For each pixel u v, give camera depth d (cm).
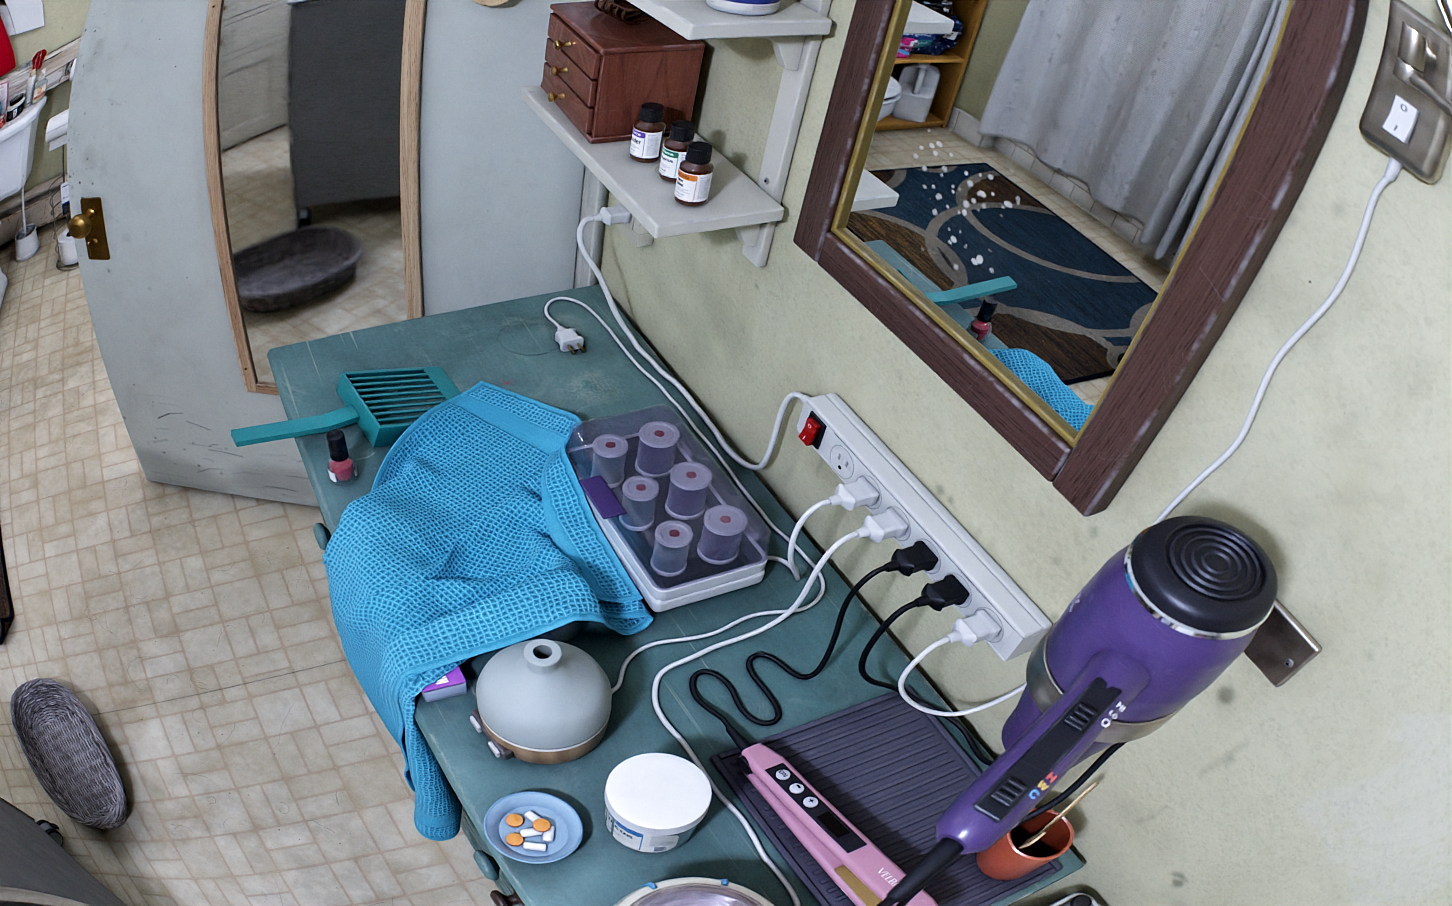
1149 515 72.2
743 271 112.0
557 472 110.1
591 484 103.8
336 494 108.9
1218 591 50.0
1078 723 48.8
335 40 120.7
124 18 109.2
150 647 170.2
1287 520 61.2
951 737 96.6
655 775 80.6
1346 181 49.6
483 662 96.2
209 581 185.5
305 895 138.7
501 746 86.6
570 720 83.0
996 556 89.4
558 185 141.9
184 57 119.8
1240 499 64.3
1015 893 84.0
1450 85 37.0
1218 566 51.2
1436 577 51.0
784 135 94.6
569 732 83.5
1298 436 58.8
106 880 117.9
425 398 120.1
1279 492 61.3
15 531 180.4
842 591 109.6
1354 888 56.6
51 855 95.6
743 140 103.4
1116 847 84.7
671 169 97.8
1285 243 55.2
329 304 159.2
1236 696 68.5
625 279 140.2
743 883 82.4
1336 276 52.7
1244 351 60.7
